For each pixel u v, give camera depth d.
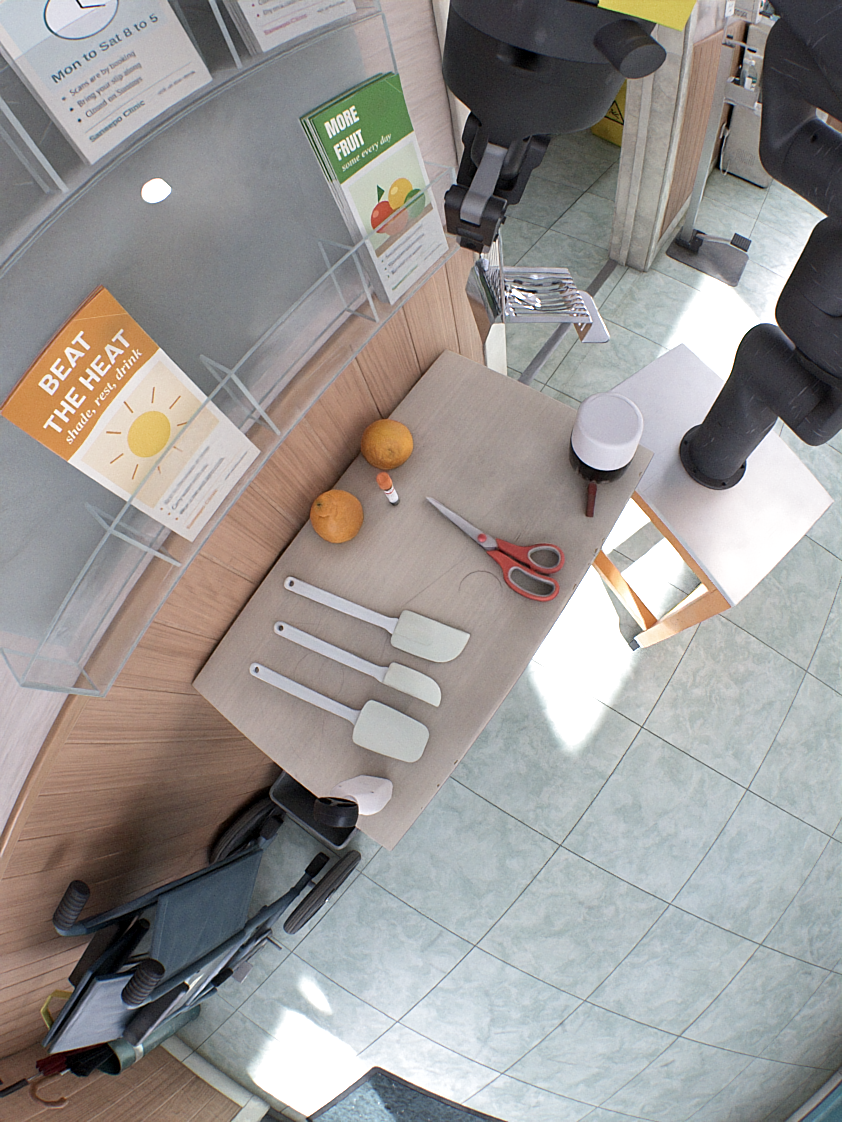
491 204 0.181
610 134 2.073
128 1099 0.612
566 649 1.362
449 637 0.617
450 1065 0.957
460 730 0.586
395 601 0.649
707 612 0.803
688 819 1.149
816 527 1.345
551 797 1.236
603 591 1.398
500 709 1.336
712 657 1.286
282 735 0.612
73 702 0.457
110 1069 0.643
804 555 1.326
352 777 0.584
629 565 1.410
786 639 1.260
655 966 1.002
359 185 0.341
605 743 1.262
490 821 1.238
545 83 0.125
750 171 1.843
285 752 0.604
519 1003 1.024
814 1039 0.723
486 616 0.627
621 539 1.438
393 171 0.357
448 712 0.595
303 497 0.680
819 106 0.193
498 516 0.666
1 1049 0.439
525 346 1.703
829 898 0.951
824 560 1.308
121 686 0.529
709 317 1.651
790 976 0.875
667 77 0.940
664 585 1.375
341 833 1.111
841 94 0.142
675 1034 0.887
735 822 1.117
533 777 1.262
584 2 0.084
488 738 1.315
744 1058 0.775
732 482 0.751
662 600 1.363
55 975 0.613
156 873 0.860
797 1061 0.697
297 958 1.148
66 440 0.267
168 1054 0.923
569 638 1.371
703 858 1.101
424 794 0.566
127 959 0.599
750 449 0.655
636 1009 0.954
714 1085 0.749
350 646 0.639
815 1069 0.647
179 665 0.618
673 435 0.803
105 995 0.444
